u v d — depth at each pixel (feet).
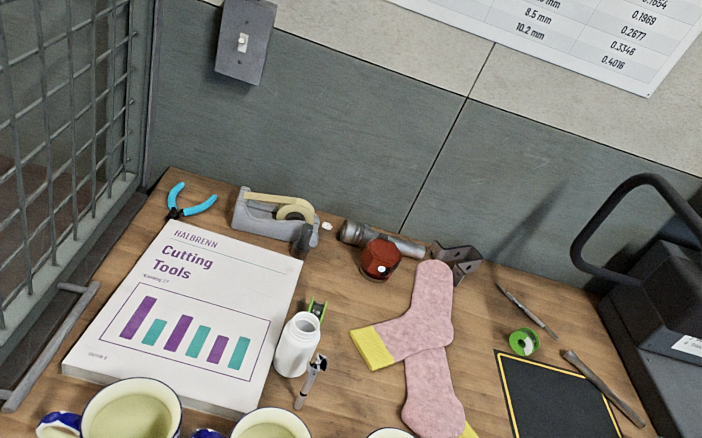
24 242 1.759
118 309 2.036
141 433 1.733
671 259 1.960
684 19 2.378
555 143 2.802
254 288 2.354
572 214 3.095
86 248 2.238
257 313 2.246
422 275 2.930
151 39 2.274
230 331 2.126
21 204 1.657
